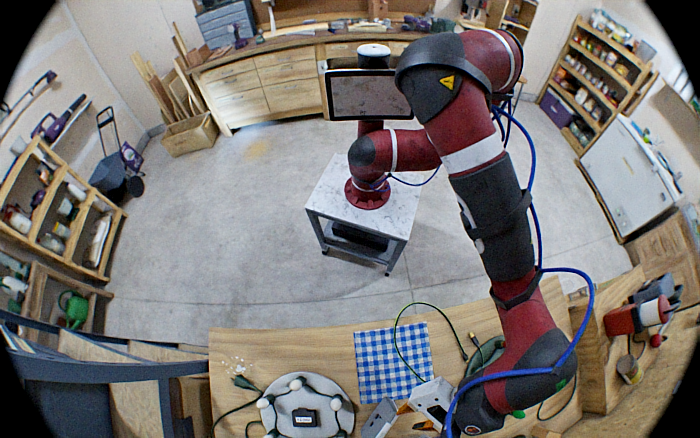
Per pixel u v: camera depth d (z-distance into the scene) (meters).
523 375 0.176
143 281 1.344
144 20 1.044
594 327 0.394
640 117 0.985
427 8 1.514
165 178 1.894
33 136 0.519
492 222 0.244
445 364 0.483
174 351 0.701
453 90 0.202
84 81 1.009
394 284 1.336
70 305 0.799
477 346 0.482
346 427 0.406
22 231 0.464
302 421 0.399
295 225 1.560
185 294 1.310
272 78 1.614
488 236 0.256
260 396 0.440
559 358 0.154
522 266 0.252
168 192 1.791
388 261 1.187
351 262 1.417
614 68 0.972
